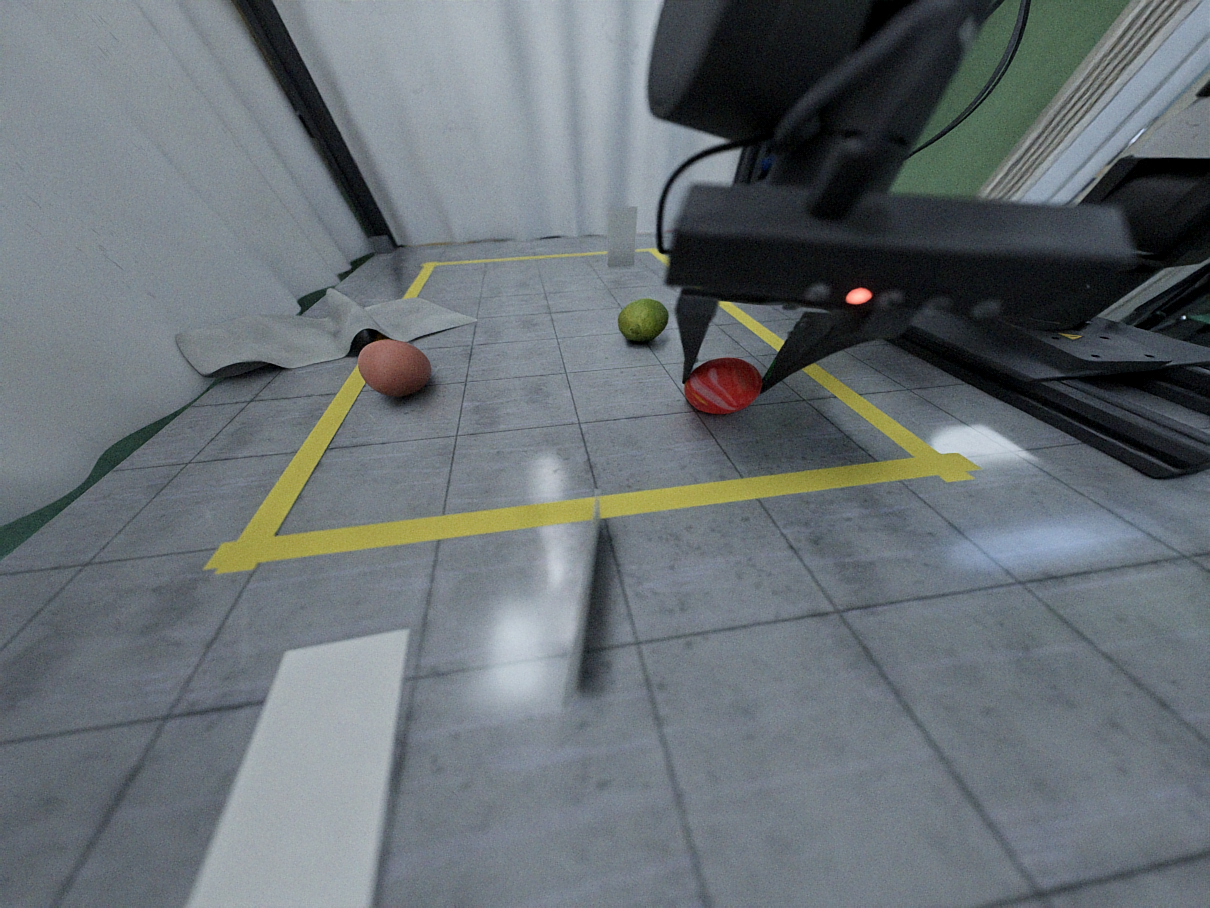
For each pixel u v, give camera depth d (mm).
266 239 498
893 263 99
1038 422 270
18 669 157
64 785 128
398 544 202
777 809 118
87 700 148
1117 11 652
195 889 108
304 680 151
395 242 805
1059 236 91
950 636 157
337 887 108
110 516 224
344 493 233
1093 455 241
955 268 97
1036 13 746
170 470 255
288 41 532
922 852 110
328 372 362
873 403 295
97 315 270
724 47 106
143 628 170
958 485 224
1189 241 224
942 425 270
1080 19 694
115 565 196
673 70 121
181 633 167
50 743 137
